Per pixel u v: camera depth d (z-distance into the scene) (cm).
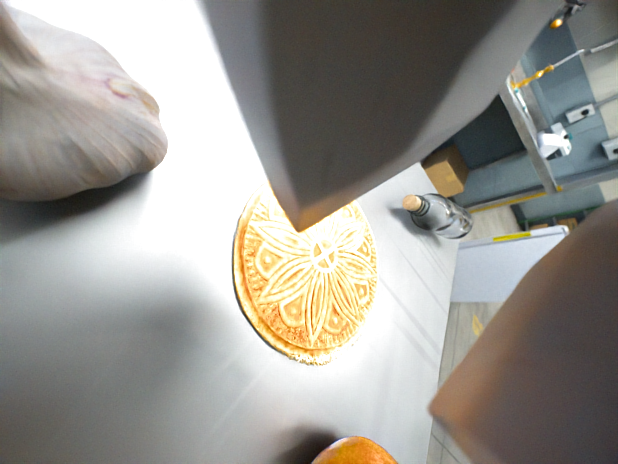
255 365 11.3
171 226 10.6
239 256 12.0
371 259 18.5
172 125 11.9
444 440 150.2
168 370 9.2
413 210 21.8
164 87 12.2
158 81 12.0
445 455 146.9
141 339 9.0
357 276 16.9
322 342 13.6
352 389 14.4
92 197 9.2
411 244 23.5
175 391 9.2
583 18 133.4
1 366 6.9
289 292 13.1
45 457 6.9
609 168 163.0
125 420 8.2
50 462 7.0
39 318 7.6
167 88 12.2
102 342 8.3
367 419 14.5
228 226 12.3
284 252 13.7
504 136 185.7
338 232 16.9
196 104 13.0
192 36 14.0
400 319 19.2
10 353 7.1
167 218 10.6
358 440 11.1
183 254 10.6
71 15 10.4
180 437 8.9
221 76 14.6
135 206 10.0
